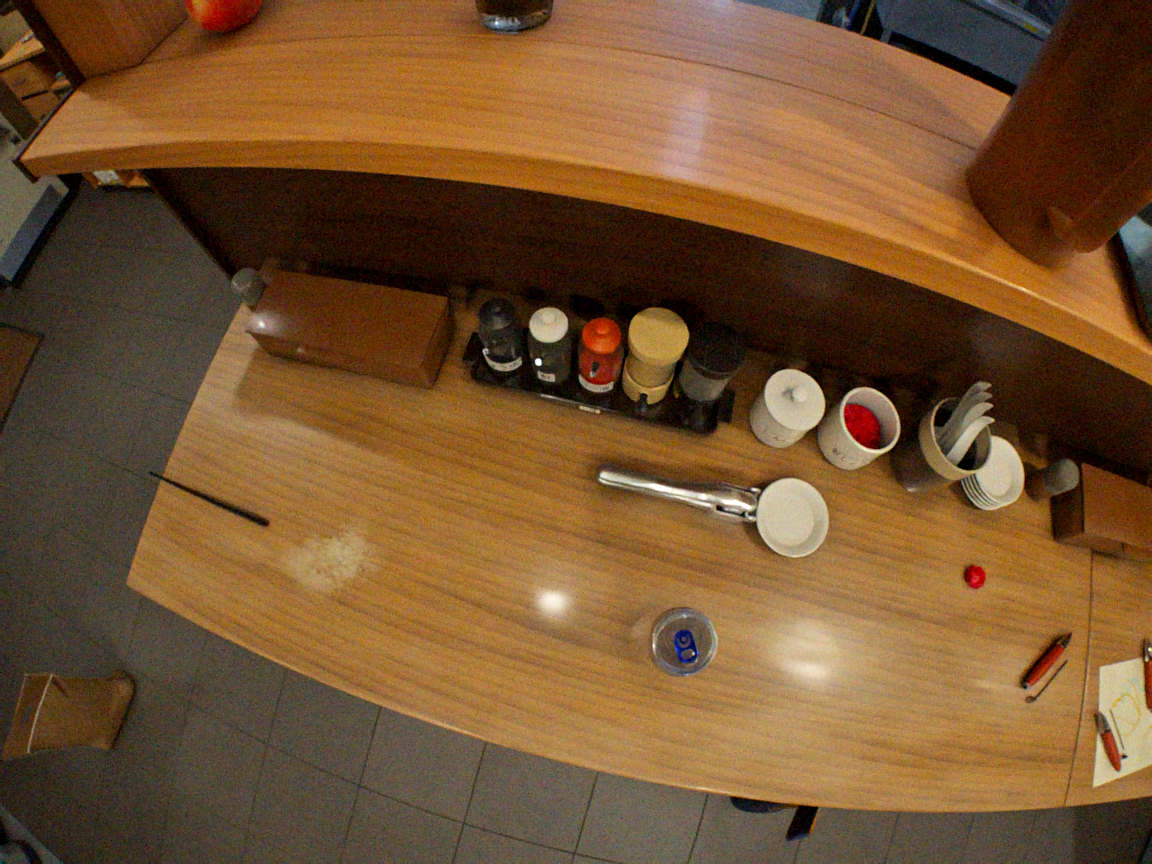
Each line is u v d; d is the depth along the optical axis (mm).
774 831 1151
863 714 509
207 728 1270
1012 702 493
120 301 1814
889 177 301
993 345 496
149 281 1837
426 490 616
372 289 639
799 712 516
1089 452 598
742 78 336
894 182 299
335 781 1230
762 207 297
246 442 644
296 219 641
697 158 304
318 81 353
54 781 1166
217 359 689
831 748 499
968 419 505
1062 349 450
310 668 548
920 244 281
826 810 1159
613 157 305
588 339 556
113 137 360
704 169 301
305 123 334
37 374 1721
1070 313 266
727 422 614
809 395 569
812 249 315
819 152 308
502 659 550
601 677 541
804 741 504
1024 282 272
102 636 1356
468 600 572
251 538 600
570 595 572
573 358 662
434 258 664
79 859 1071
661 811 1192
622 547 587
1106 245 287
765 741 508
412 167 340
